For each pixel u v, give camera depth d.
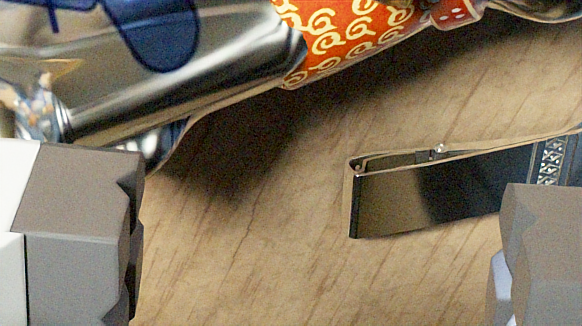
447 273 0.318
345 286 0.315
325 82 0.272
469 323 0.332
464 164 0.284
